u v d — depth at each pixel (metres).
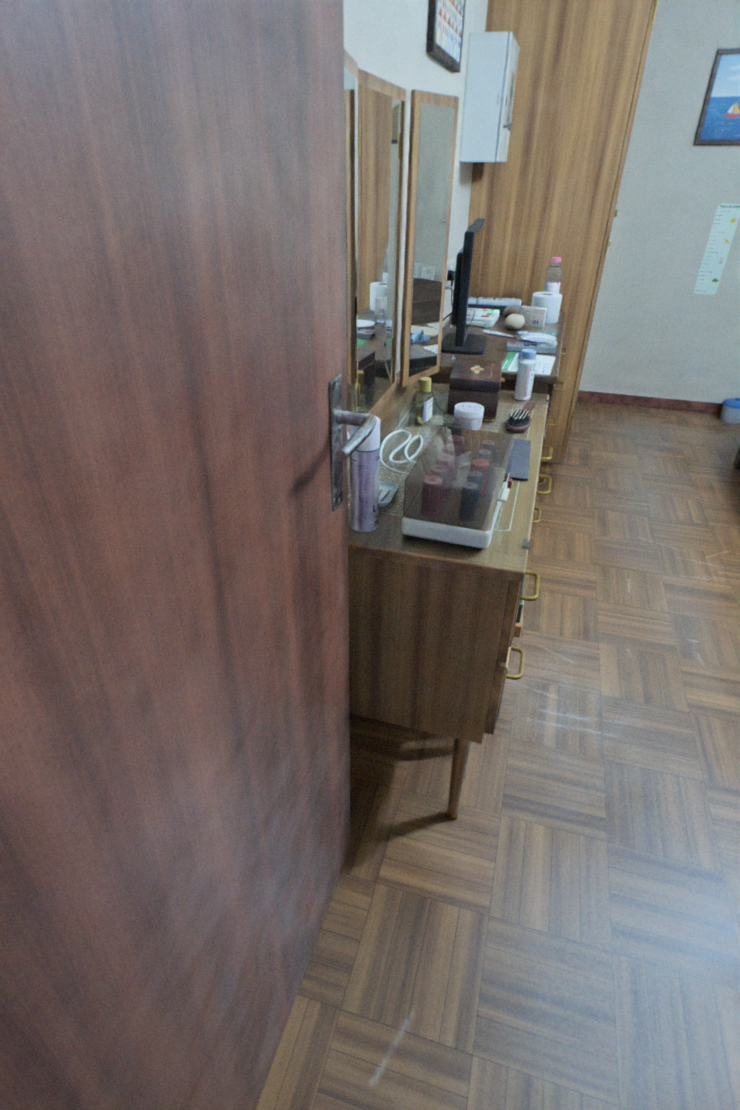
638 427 3.631
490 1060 1.054
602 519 2.675
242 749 0.678
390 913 1.255
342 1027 1.090
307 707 0.883
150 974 0.561
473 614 1.081
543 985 1.151
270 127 0.509
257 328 0.545
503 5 2.173
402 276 1.646
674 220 3.398
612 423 3.682
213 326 0.477
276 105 0.512
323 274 0.668
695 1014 1.117
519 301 2.493
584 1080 1.034
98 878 0.456
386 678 1.223
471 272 1.747
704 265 3.466
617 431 3.572
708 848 1.388
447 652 1.144
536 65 2.232
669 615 2.107
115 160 0.351
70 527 0.365
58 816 0.400
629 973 1.171
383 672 1.217
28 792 0.370
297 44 0.529
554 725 1.683
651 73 3.114
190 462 0.478
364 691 1.260
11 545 0.326
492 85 2.012
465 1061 1.053
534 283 2.598
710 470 3.127
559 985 1.152
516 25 2.191
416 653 1.166
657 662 1.905
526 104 2.297
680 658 1.923
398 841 1.388
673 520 2.677
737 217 3.316
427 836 1.399
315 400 0.709
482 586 1.045
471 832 1.410
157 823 0.526
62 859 0.412
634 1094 1.021
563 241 2.491
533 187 2.424
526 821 1.436
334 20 0.590
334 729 1.055
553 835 1.407
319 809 1.051
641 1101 1.013
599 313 3.735
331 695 0.998
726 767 1.576
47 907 0.406
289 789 0.868
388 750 1.602
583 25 2.143
